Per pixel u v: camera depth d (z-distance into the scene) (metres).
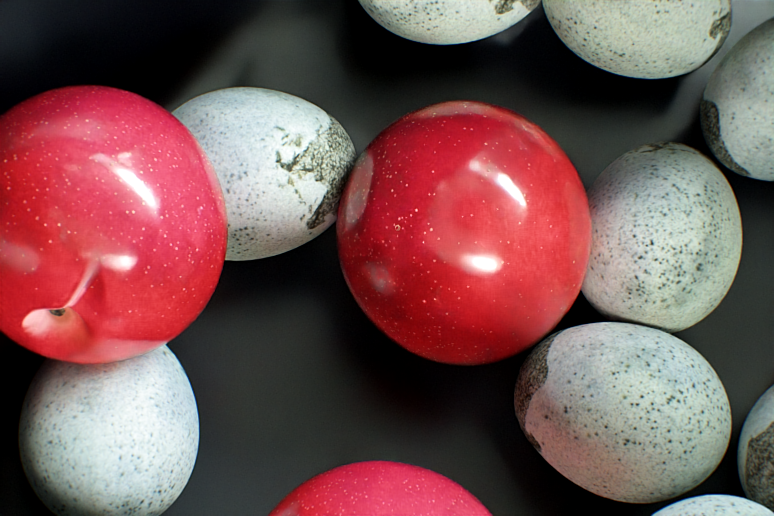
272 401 0.459
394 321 0.428
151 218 0.388
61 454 0.408
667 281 0.436
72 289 0.387
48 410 0.412
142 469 0.410
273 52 0.490
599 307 0.449
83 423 0.408
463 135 0.422
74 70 0.446
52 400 0.413
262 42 0.490
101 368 0.415
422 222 0.415
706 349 0.474
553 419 0.431
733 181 0.490
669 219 0.437
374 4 0.467
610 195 0.445
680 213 0.438
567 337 0.438
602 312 0.450
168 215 0.391
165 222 0.390
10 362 0.453
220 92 0.445
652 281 0.436
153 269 0.390
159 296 0.393
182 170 0.397
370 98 0.489
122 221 0.385
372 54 0.493
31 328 0.398
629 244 0.437
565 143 0.489
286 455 0.454
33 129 0.391
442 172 0.417
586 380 0.428
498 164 0.419
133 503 0.412
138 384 0.414
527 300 0.422
